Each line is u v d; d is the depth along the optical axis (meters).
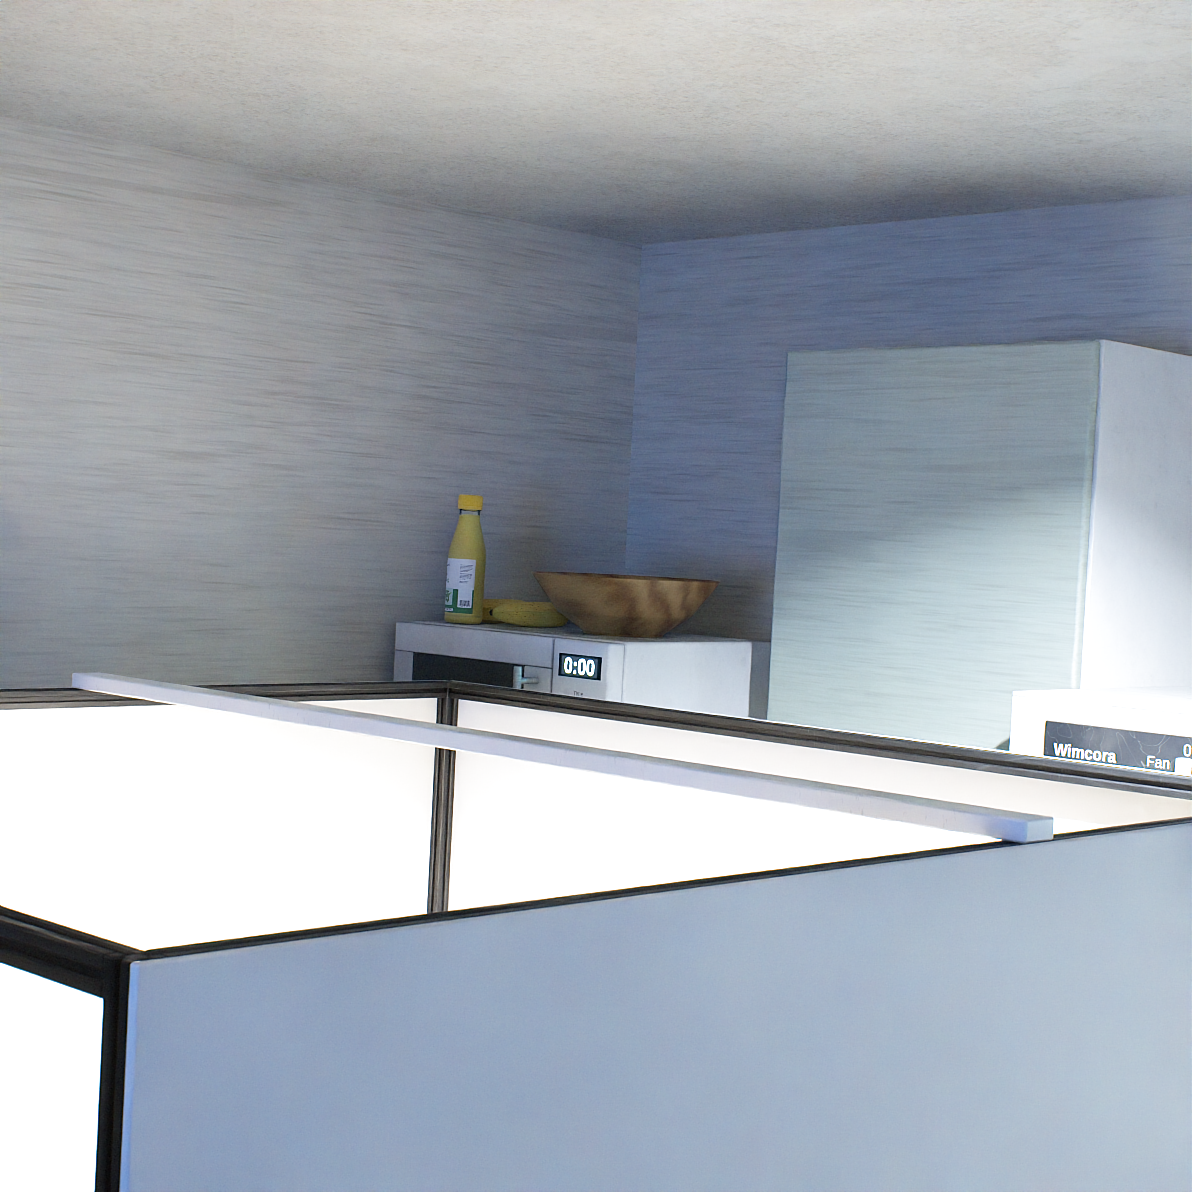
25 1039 2.174
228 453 2.941
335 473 3.079
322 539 3.069
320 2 1.996
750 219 3.185
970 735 2.641
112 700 2.204
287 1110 0.921
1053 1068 1.392
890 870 1.243
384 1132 0.963
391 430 3.150
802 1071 1.192
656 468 3.483
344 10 2.022
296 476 3.028
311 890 2.439
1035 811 1.982
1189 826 1.510
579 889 2.412
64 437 2.754
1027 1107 1.371
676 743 2.308
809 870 1.203
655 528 3.482
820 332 3.234
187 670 2.913
